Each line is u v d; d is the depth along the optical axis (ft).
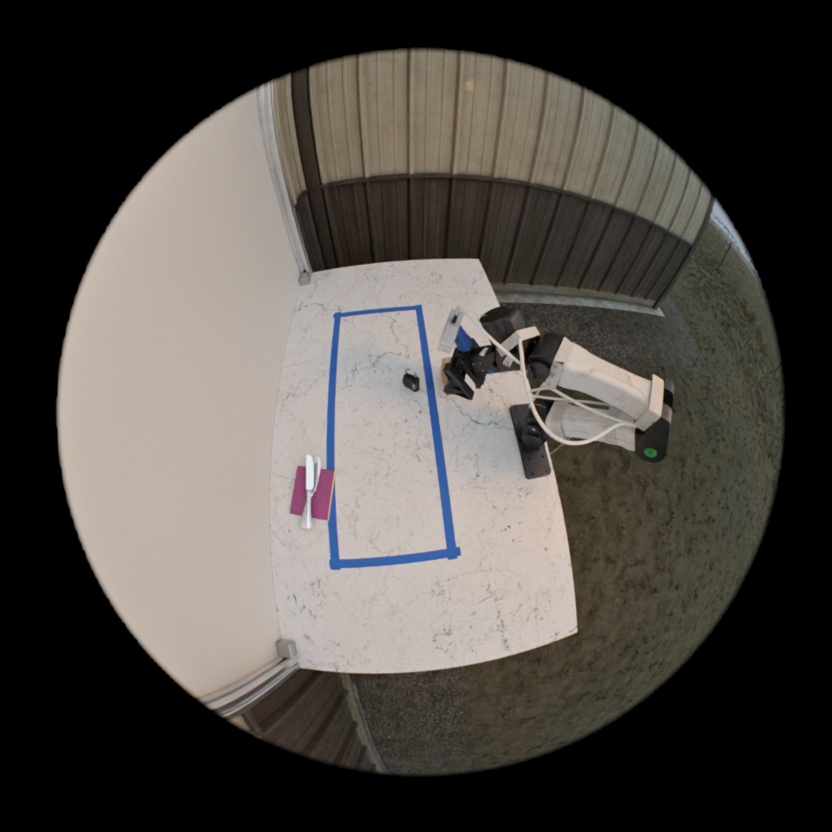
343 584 1.760
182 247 0.947
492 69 1.512
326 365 2.586
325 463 2.172
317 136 2.623
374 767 1.397
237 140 1.022
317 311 2.917
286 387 2.478
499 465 2.187
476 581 1.789
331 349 2.670
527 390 1.304
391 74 1.707
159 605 0.576
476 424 2.341
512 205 4.306
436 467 2.178
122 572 0.440
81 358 0.386
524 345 1.507
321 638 1.543
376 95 2.113
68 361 0.296
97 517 0.406
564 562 1.822
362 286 3.097
